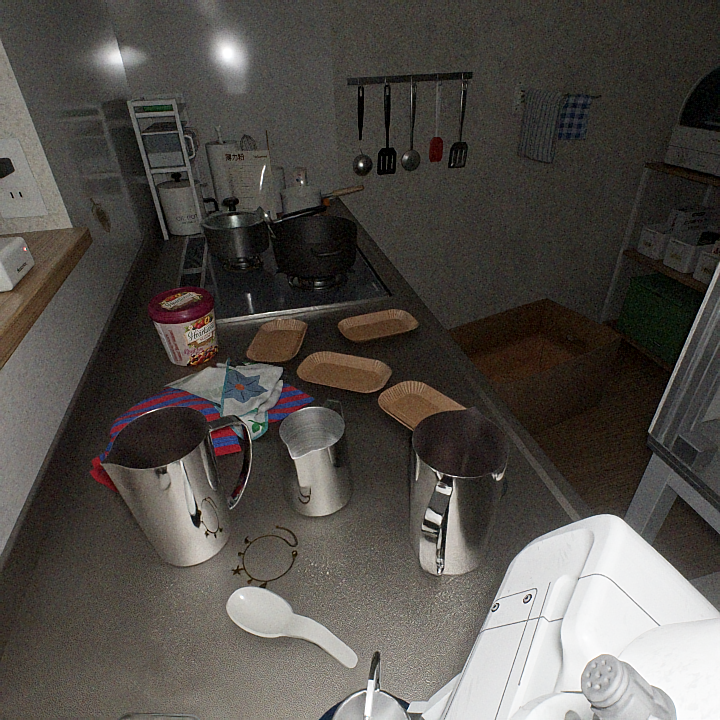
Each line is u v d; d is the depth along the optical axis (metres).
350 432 0.685
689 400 0.682
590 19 1.655
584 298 2.343
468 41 1.601
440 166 1.810
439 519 0.394
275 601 0.465
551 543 0.191
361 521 0.555
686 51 1.797
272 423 0.708
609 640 0.128
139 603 0.480
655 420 0.750
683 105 1.811
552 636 0.156
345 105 1.617
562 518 0.549
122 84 1.360
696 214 2.015
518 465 0.620
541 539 0.200
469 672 0.171
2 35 0.668
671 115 1.924
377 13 1.496
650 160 2.013
